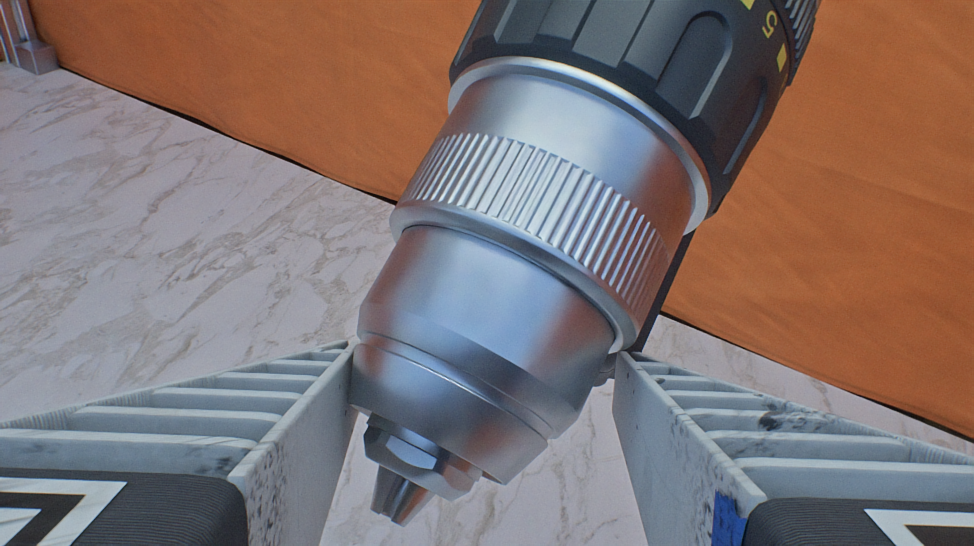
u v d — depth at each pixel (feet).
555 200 0.329
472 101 0.371
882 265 2.045
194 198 2.795
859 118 1.901
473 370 0.319
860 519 0.204
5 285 2.293
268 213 2.764
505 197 0.330
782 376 2.320
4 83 3.406
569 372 0.337
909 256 1.998
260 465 0.225
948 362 2.111
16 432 0.241
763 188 2.125
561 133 0.339
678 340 2.411
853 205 2.011
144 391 0.294
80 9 3.309
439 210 0.338
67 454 0.239
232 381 0.326
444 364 0.323
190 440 0.241
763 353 2.386
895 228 1.979
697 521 0.260
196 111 3.295
